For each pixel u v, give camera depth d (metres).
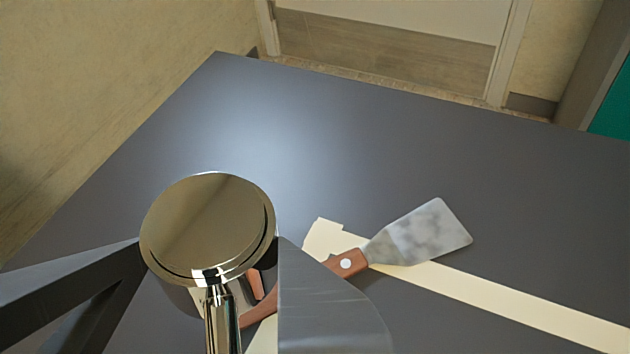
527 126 0.613
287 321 0.077
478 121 0.627
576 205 0.519
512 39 1.439
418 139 0.614
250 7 1.830
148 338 0.456
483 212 0.524
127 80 1.343
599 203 0.518
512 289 0.457
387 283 0.475
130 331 0.462
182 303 0.132
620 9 0.974
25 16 1.000
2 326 0.082
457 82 1.678
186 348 0.446
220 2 1.641
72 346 0.109
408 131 0.626
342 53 1.831
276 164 0.605
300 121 0.659
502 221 0.514
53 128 1.156
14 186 1.100
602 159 0.562
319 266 0.108
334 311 0.080
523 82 1.550
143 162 0.630
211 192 0.137
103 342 0.118
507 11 1.390
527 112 1.622
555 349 0.413
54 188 1.213
